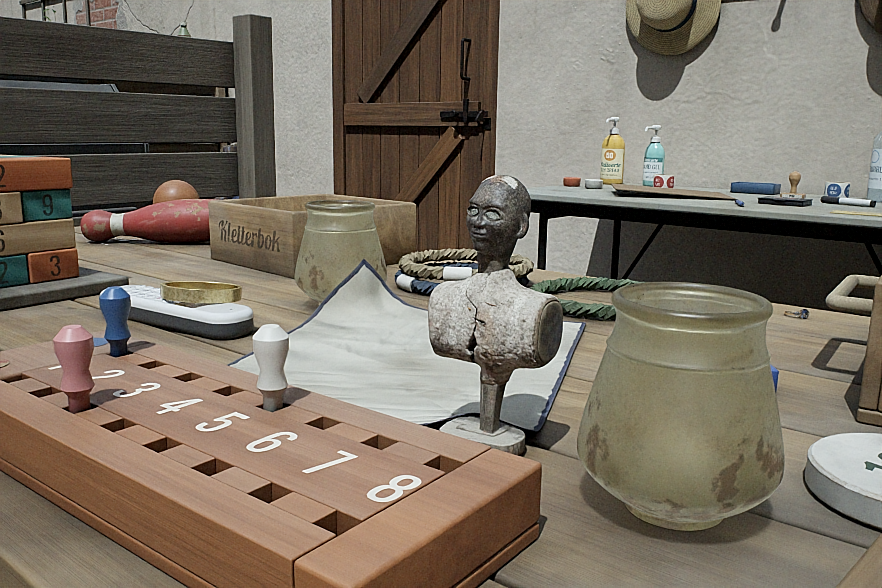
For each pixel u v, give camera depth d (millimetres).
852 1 2173
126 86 4608
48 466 327
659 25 2425
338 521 264
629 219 2028
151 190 1767
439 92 3192
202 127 1847
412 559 240
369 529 250
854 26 2180
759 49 2355
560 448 401
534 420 434
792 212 1720
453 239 3266
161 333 615
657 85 2581
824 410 462
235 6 3929
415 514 260
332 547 239
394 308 692
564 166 2857
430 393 480
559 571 288
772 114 2362
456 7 3068
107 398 367
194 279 839
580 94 2769
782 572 288
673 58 2531
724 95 2445
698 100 2501
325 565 229
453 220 3250
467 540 265
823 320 692
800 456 394
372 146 3483
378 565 229
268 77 1889
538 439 413
